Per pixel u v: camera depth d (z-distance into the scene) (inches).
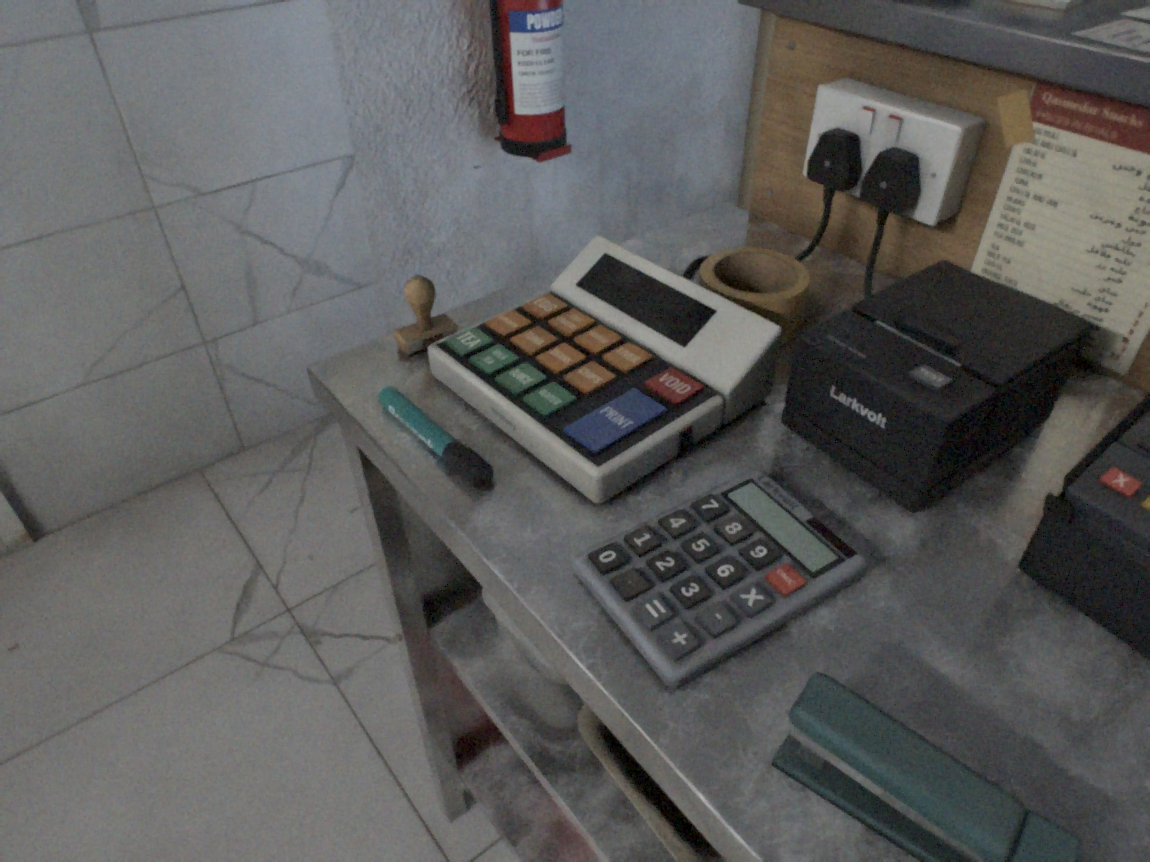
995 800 14.36
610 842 29.79
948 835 14.57
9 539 63.94
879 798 15.67
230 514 67.82
